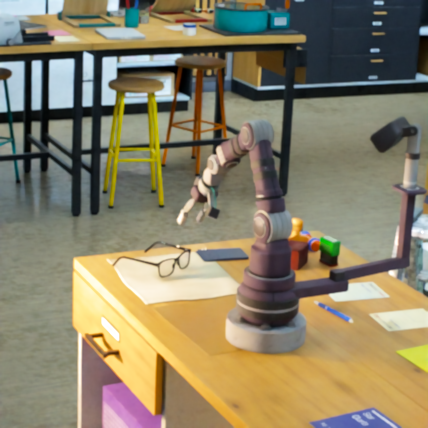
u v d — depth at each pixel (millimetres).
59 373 4458
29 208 6314
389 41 9318
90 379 3130
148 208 6411
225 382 2392
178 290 2847
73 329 4851
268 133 2521
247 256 3078
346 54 9182
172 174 7047
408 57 9439
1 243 5779
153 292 2828
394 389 2393
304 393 2360
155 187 6683
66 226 6066
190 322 2671
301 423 2239
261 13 6372
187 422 2654
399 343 2613
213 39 6223
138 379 2687
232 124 8289
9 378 4394
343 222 6344
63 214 6246
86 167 6297
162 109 8532
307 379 2422
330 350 2562
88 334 2856
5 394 4269
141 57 8360
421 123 8617
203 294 2830
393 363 2512
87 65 8114
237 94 9220
